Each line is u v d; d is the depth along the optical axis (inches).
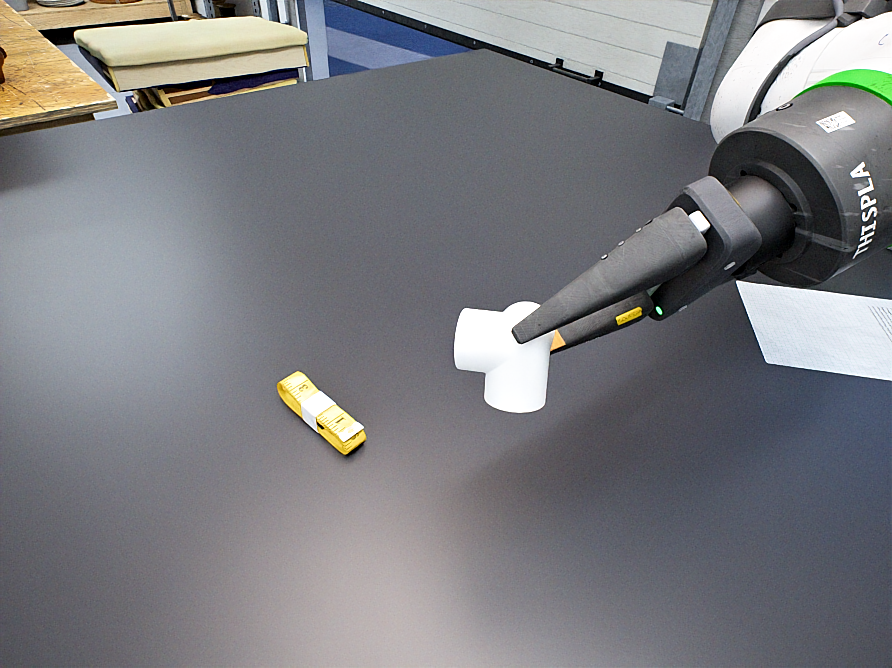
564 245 29.24
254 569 15.61
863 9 14.42
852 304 26.15
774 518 17.44
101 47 65.35
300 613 14.76
